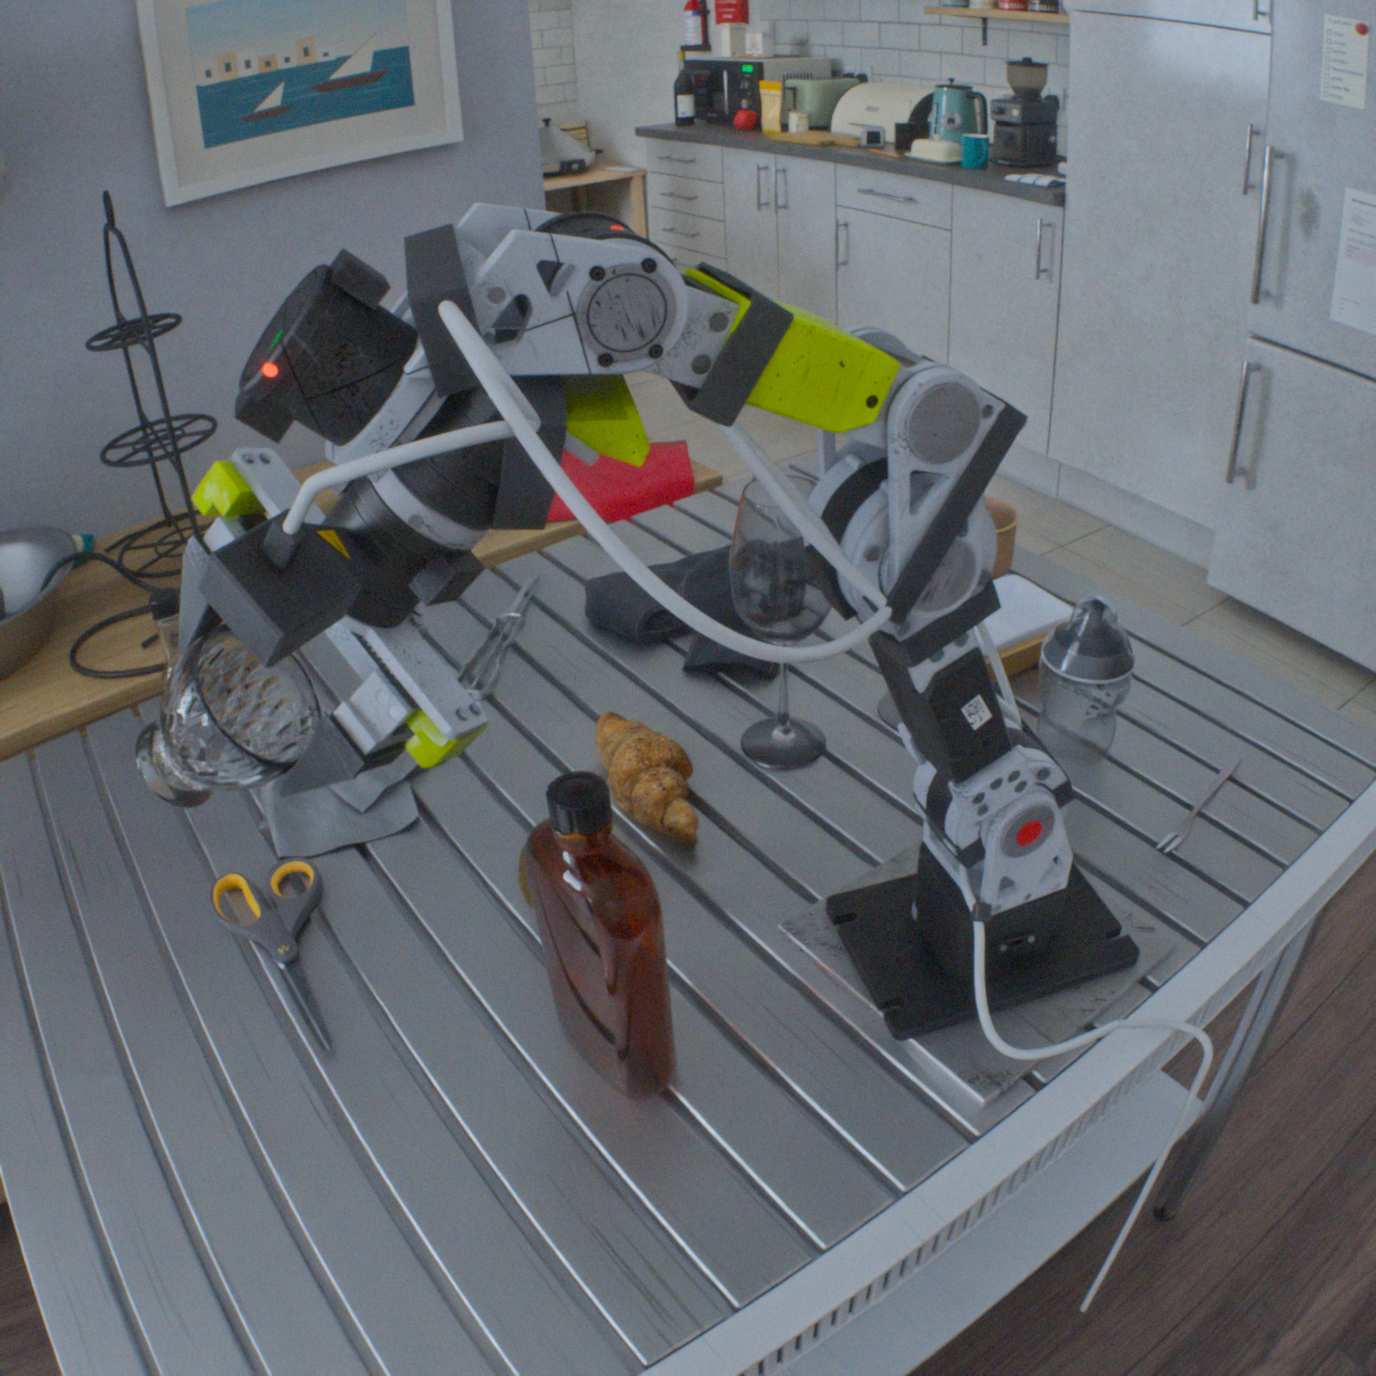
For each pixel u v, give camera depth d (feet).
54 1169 1.975
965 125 10.185
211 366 4.607
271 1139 2.077
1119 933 2.398
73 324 4.140
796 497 1.576
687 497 4.417
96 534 4.627
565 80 17.255
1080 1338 4.001
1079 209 8.560
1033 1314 4.128
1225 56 6.779
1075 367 9.320
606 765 2.947
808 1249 1.901
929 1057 2.180
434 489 1.389
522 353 1.278
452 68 4.476
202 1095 2.163
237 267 4.462
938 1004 2.250
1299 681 7.765
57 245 3.938
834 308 11.674
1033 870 2.162
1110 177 8.157
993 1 9.834
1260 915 2.455
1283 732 3.009
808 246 11.607
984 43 10.572
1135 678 3.299
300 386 1.247
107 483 4.556
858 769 2.990
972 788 1.983
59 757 3.187
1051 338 9.414
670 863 2.742
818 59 12.226
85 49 3.594
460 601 3.889
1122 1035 2.215
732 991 2.388
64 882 2.773
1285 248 6.876
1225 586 8.522
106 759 3.169
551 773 3.037
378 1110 2.145
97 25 3.570
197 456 4.761
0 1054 2.223
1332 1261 4.081
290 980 2.399
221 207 4.287
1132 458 9.183
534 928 2.566
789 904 2.595
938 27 10.991
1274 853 2.609
